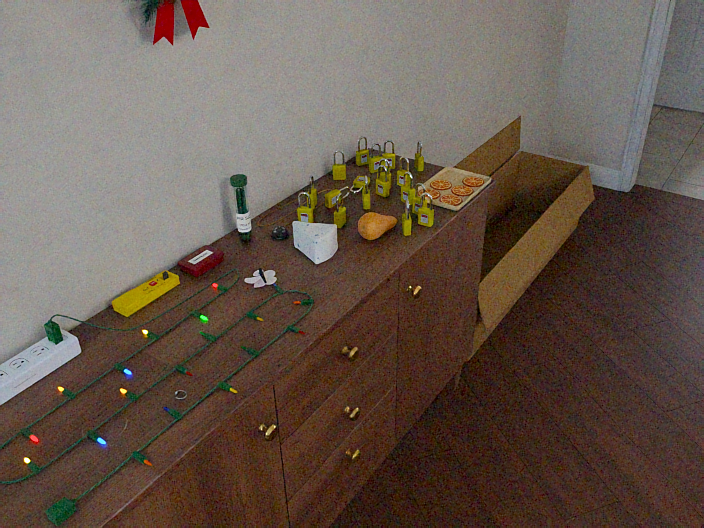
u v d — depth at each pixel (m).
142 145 1.383
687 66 4.464
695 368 2.405
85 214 1.317
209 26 1.436
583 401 2.279
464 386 2.353
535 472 2.031
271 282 1.486
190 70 1.429
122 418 1.154
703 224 3.278
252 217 1.752
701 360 2.441
